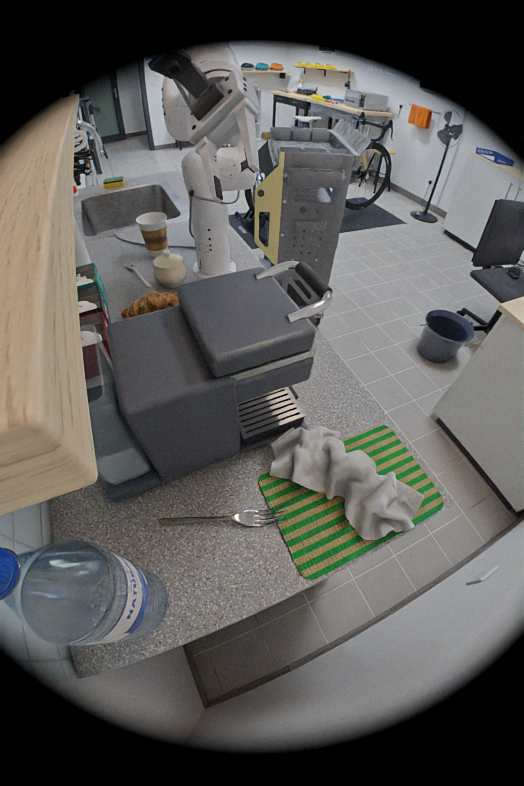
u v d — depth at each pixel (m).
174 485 0.507
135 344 0.399
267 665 1.015
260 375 0.388
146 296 0.744
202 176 0.655
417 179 3.482
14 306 0.056
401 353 1.968
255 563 0.437
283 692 0.733
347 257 2.691
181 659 0.901
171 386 0.358
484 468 1.415
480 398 1.333
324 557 0.439
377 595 1.155
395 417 1.669
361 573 1.207
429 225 3.211
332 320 2.156
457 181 3.024
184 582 0.420
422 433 1.608
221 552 0.446
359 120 2.590
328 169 1.342
